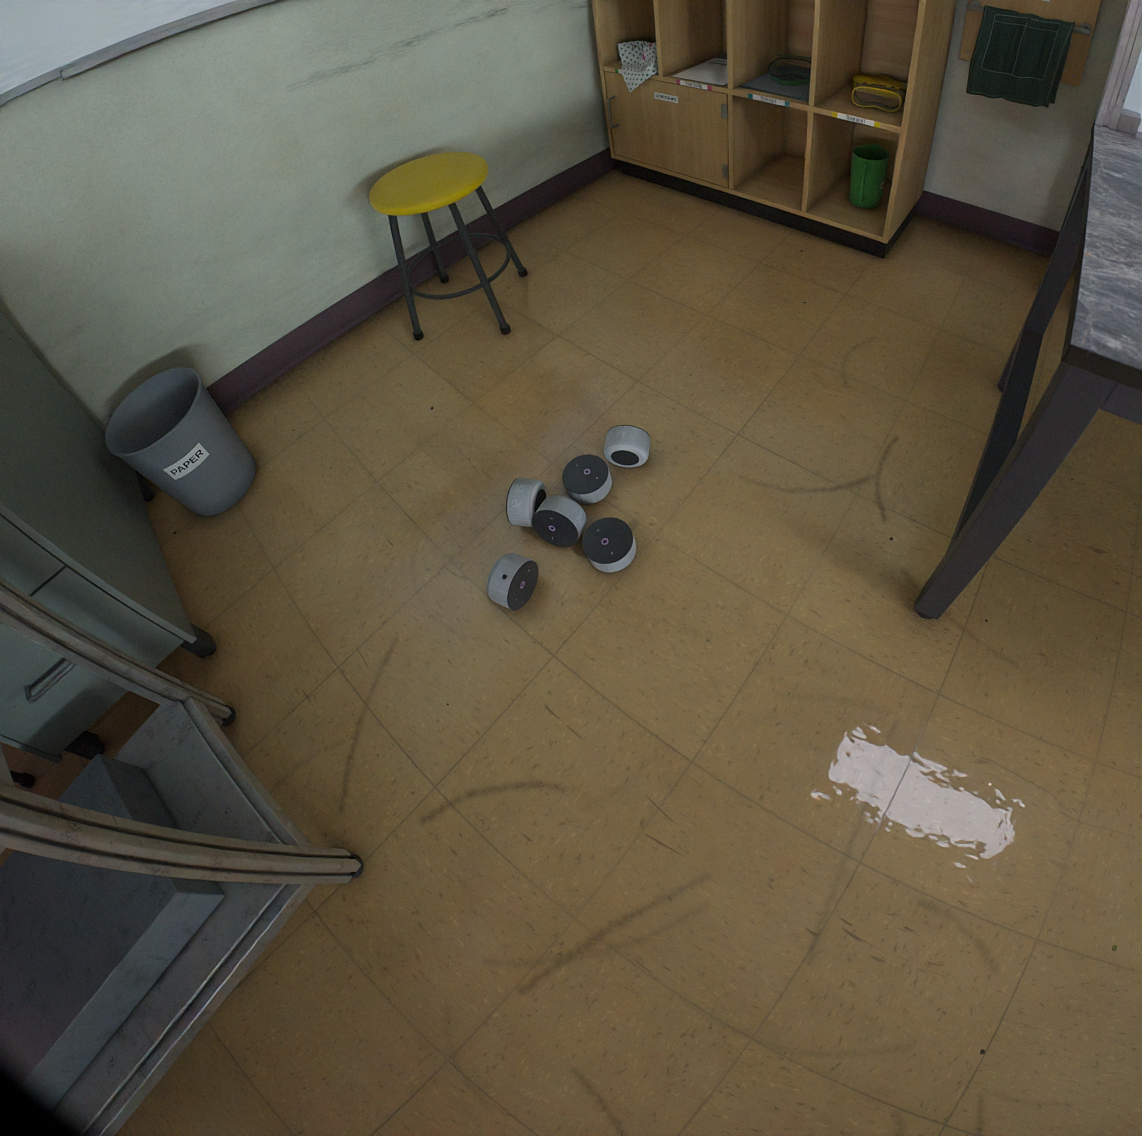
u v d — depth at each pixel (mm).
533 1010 373
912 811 623
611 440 1114
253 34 1018
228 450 974
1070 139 1586
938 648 838
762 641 864
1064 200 1697
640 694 784
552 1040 340
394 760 644
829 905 518
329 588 874
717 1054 343
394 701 725
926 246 1861
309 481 1068
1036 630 845
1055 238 1778
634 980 426
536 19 1739
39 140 669
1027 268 1758
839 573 967
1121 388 456
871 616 895
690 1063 330
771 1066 328
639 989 416
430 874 511
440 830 569
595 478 1078
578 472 1088
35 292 721
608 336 1501
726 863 572
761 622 892
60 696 416
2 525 371
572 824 607
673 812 633
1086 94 1488
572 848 577
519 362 1413
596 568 970
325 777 595
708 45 2016
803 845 593
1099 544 971
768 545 1018
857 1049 342
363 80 1312
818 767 689
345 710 694
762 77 1829
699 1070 322
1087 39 1392
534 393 1328
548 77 1879
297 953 355
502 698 758
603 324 1540
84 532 539
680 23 1834
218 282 1120
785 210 1874
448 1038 314
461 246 1796
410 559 950
